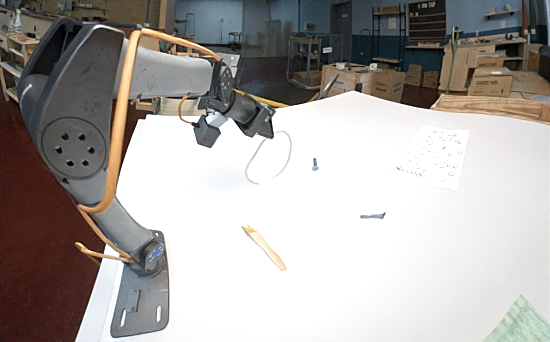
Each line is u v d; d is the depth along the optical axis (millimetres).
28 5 3501
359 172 297
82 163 50
